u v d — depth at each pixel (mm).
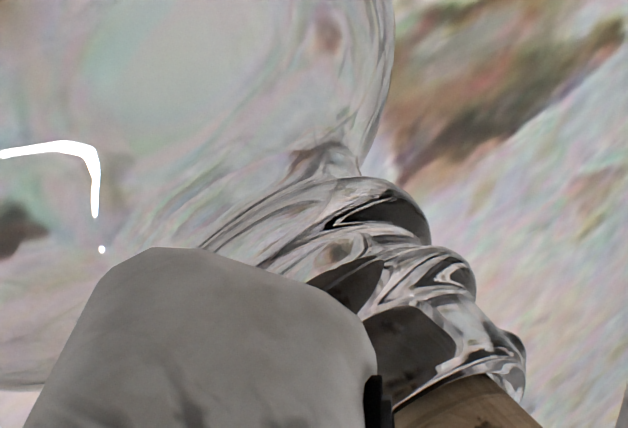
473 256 321
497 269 331
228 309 55
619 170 335
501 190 309
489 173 302
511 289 342
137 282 56
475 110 284
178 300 55
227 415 53
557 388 396
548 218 330
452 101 277
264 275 57
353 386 56
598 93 307
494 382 95
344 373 55
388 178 281
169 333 54
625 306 387
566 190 326
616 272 370
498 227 319
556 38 284
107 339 54
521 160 306
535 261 339
